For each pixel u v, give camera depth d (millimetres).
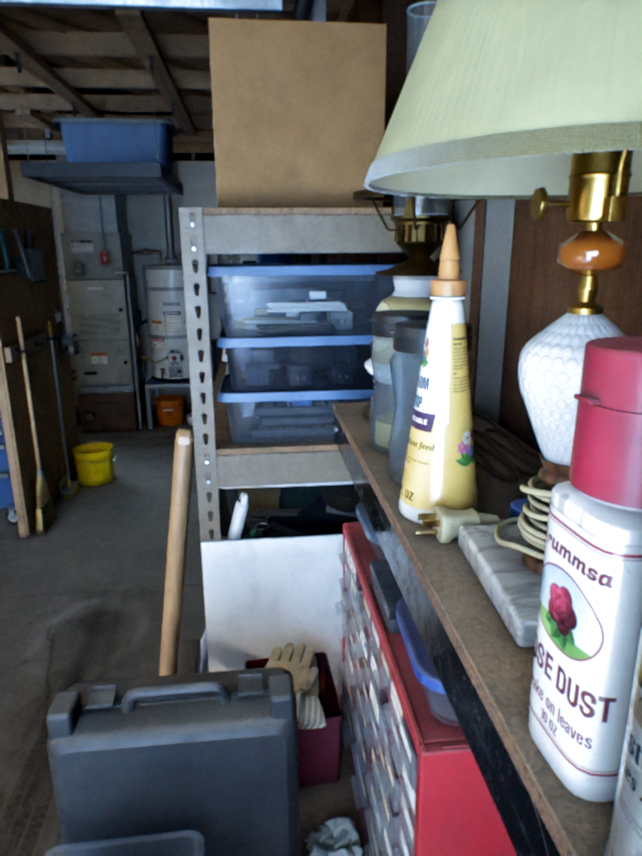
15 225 3929
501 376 947
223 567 1204
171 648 1232
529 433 857
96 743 739
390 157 342
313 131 1096
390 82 1661
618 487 252
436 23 340
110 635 2962
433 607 470
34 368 4175
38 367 4253
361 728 957
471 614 433
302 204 1127
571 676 280
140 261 6506
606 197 371
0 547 3846
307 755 1006
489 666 379
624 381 243
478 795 596
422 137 319
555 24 277
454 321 536
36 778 2164
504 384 936
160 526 4119
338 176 1121
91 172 2784
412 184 480
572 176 385
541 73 277
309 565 1223
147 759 749
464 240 1075
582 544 265
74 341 4761
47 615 3127
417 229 854
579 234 394
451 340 538
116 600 3256
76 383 6775
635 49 261
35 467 4125
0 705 2512
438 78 320
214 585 1211
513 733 327
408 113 339
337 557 1225
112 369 6104
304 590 1234
